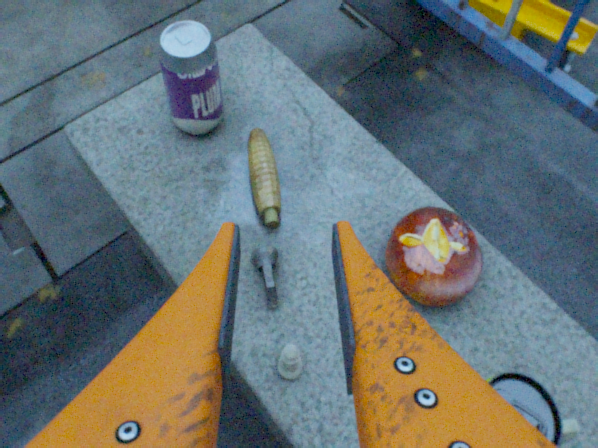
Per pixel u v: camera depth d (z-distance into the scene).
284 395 0.511
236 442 0.899
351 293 0.125
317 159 0.659
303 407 0.506
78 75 1.324
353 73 1.359
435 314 0.559
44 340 0.979
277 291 0.566
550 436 0.352
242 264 0.581
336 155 0.663
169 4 1.473
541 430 0.353
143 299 1.025
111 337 0.985
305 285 0.571
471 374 0.105
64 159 1.190
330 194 0.633
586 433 0.502
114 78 1.322
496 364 0.533
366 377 0.105
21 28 1.404
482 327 0.553
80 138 0.664
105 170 0.640
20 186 1.150
